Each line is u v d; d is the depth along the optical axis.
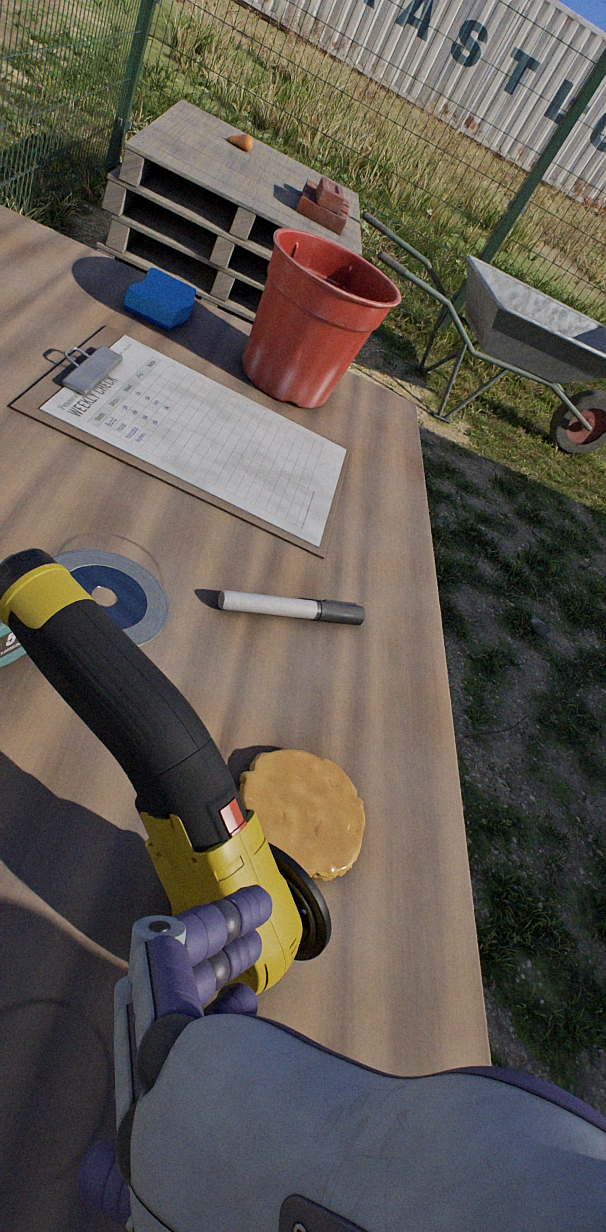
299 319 0.774
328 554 0.677
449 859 0.489
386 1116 0.135
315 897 0.338
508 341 3.150
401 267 2.851
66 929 0.355
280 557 0.642
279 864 0.344
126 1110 0.175
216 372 0.835
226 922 0.236
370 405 0.961
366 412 0.939
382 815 0.490
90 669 0.317
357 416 0.918
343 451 0.825
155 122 2.901
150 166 2.758
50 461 0.596
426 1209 0.122
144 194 2.652
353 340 0.801
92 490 0.594
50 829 0.386
